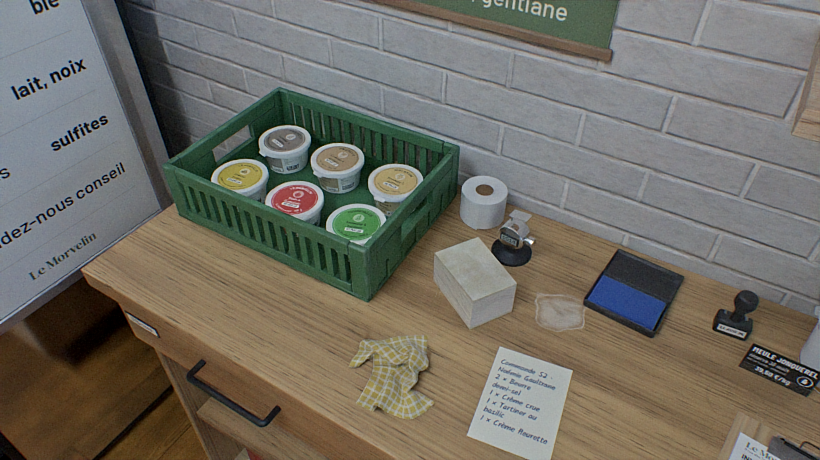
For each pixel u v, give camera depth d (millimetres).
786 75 731
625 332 873
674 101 822
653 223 955
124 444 1693
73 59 1137
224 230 994
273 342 858
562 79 891
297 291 929
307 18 1093
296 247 919
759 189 832
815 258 848
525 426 762
